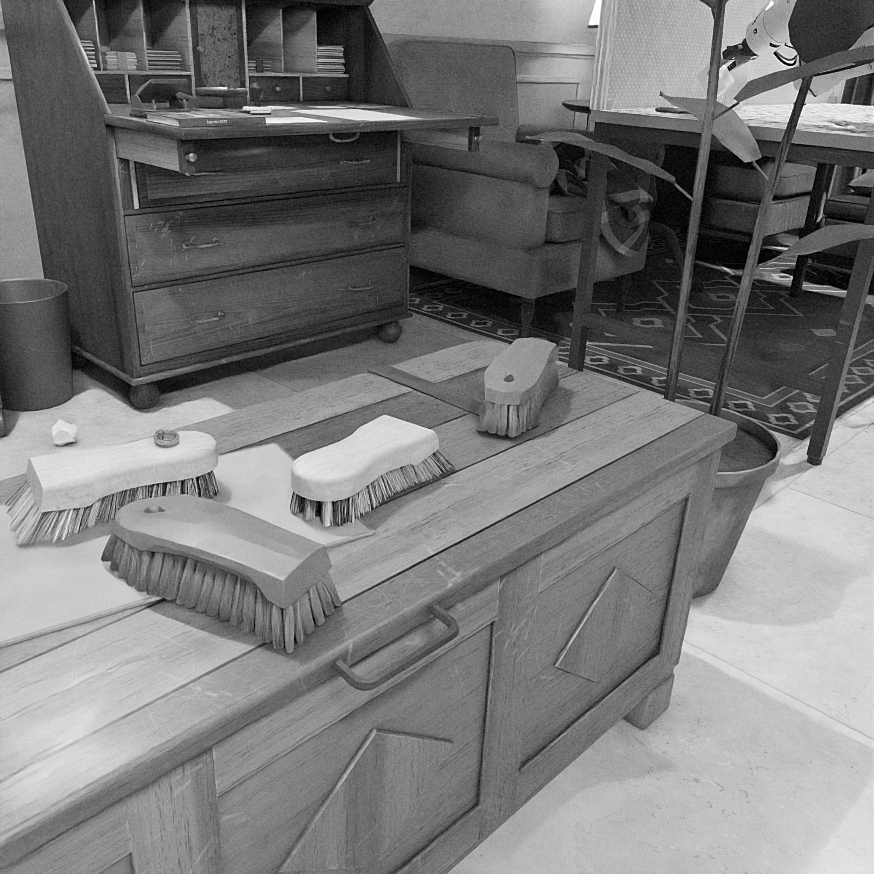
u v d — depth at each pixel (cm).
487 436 105.3
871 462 220.6
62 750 56.6
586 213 245.8
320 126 198.2
